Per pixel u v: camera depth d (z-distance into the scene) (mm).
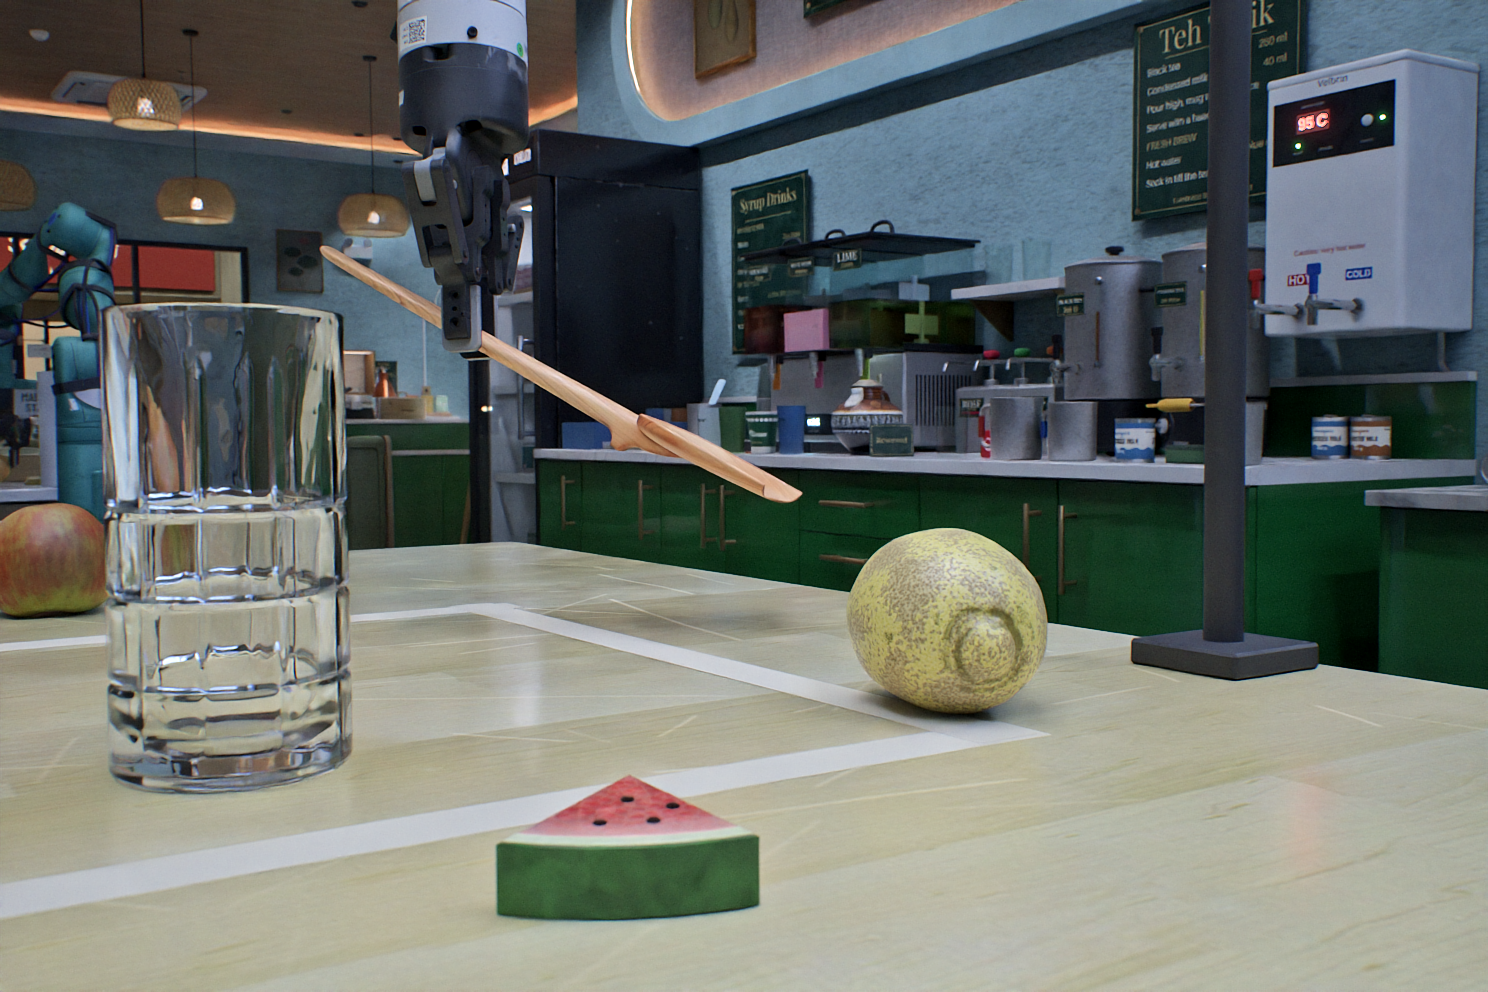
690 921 335
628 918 336
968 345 3841
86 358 2538
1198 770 477
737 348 4890
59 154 12506
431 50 836
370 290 14024
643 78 5401
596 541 4415
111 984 302
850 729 542
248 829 415
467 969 307
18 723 568
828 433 3997
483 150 862
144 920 340
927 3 4066
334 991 296
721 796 446
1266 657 649
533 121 12337
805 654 718
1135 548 2648
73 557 871
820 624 824
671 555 4042
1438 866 376
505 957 314
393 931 331
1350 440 2857
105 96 11181
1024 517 2820
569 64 10398
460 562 1210
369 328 14031
